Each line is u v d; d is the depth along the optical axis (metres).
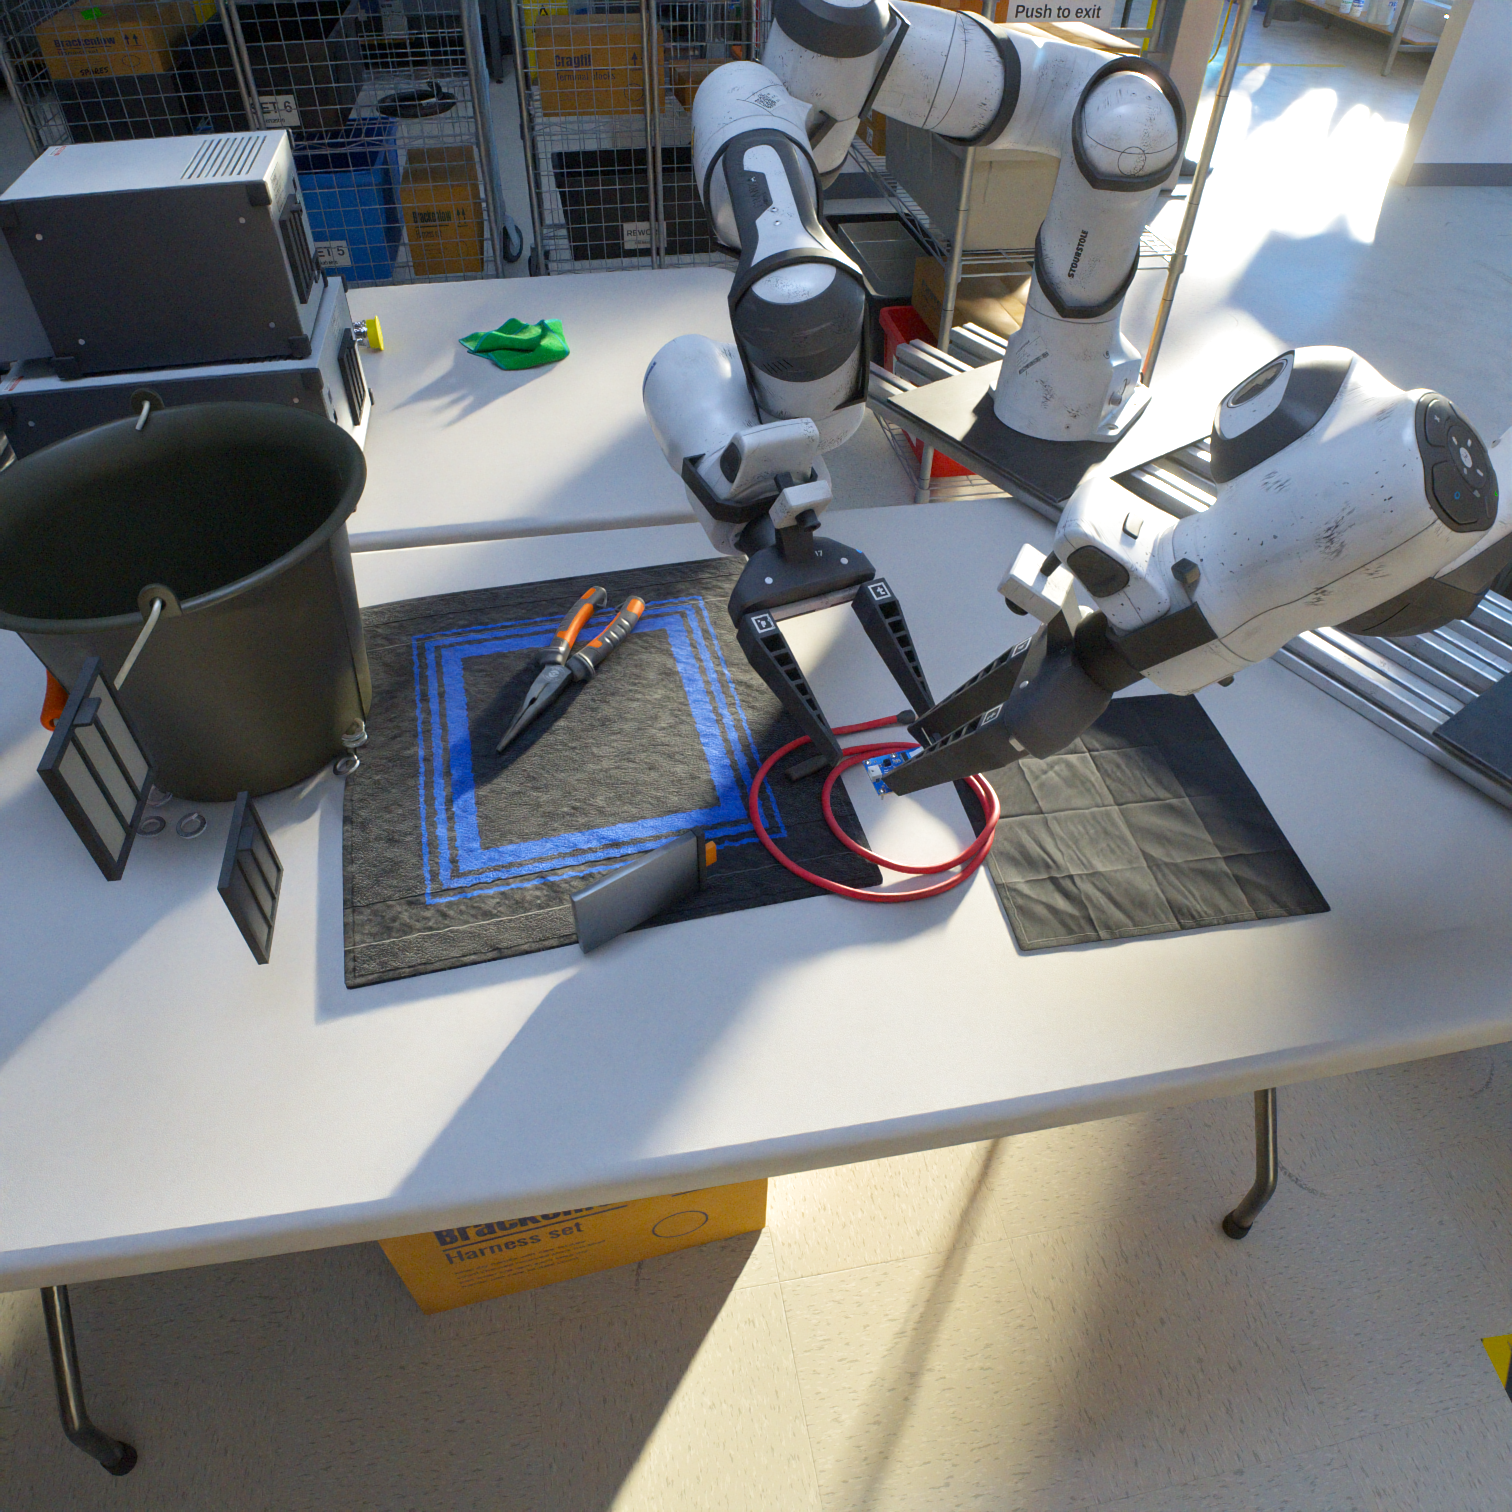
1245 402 0.569
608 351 1.554
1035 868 0.873
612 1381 1.253
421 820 0.896
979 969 0.804
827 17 0.938
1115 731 0.991
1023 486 1.269
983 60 1.038
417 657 1.047
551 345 1.512
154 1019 0.761
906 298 2.740
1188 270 3.825
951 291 2.176
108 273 1.030
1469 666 1.008
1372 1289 1.333
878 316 2.782
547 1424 1.218
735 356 0.883
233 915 0.699
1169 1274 1.348
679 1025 0.766
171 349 1.093
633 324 1.623
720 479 0.807
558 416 1.410
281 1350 1.267
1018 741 0.630
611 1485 1.176
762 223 0.809
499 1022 0.766
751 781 0.934
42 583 0.871
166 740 0.835
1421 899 0.856
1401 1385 1.252
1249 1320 1.307
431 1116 0.713
